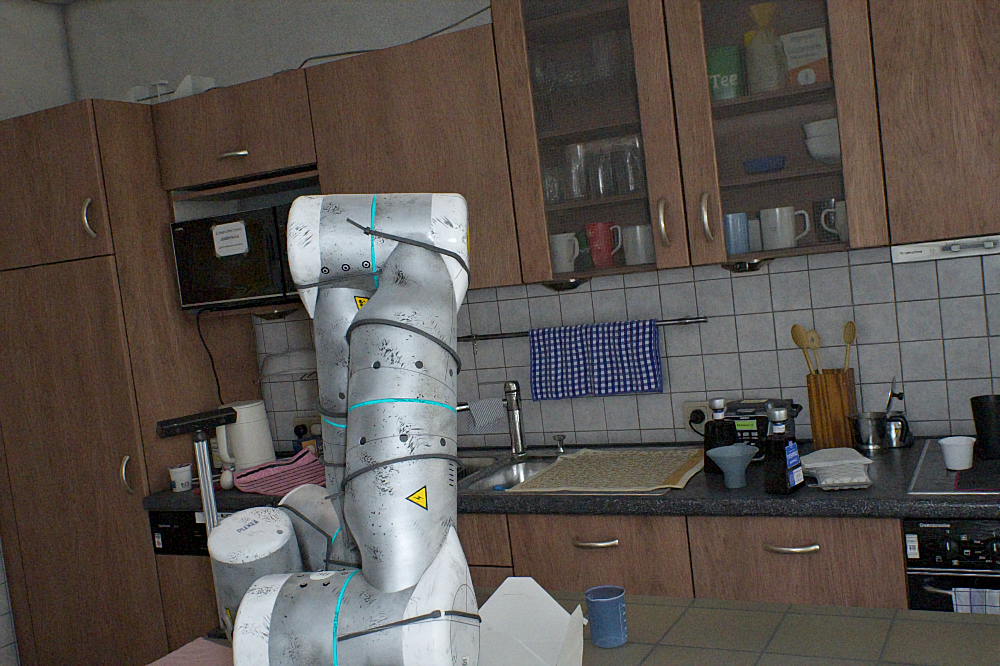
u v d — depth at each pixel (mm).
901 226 2212
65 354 3101
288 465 3179
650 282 2833
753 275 2703
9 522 3315
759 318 2708
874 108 2208
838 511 2090
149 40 3560
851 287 2594
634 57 2435
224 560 1138
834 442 2535
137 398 3017
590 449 2845
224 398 3340
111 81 3664
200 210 3283
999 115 2101
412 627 849
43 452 3199
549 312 2983
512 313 3039
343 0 3182
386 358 942
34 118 3039
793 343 2675
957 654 1652
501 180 2633
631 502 2297
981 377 2482
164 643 3057
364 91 2788
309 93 2870
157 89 3306
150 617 3071
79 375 3084
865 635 1770
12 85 3522
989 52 2096
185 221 3086
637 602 2067
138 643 3108
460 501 2503
